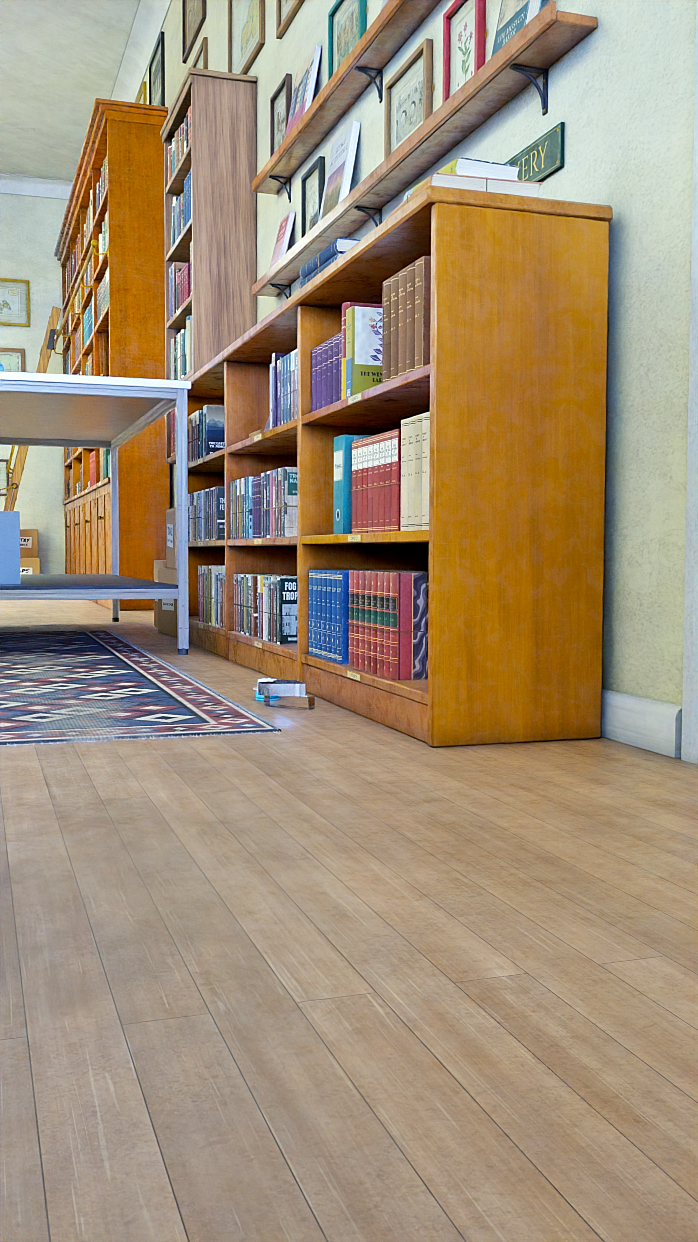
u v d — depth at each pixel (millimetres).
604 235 2010
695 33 1815
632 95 1989
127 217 6405
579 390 2012
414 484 2102
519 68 2262
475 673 1979
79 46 7261
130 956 945
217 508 3790
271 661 3044
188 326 4742
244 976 901
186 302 4678
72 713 2328
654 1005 846
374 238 2154
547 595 2015
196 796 1565
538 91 2280
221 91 4513
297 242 4032
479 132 2585
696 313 1800
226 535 3533
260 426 3546
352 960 937
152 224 6451
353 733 2116
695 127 1795
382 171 2913
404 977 900
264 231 4479
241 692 2729
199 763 1809
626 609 2033
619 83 2028
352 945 973
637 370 1987
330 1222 571
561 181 2232
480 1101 697
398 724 2134
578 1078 728
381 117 3195
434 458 1934
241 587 3441
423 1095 704
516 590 1995
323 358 2614
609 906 1083
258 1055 760
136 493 6508
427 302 2030
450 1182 607
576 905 1086
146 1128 663
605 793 1594
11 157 9310
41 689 2732
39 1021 813
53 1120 672
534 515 1998
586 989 877
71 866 1214
